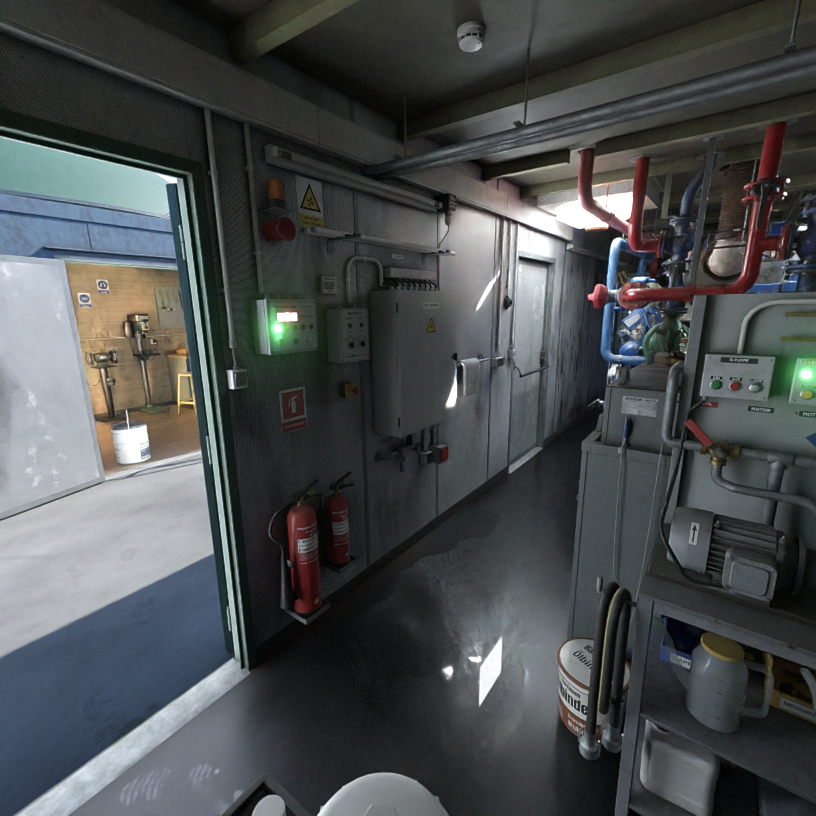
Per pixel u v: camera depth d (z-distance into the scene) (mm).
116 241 4116
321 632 2248
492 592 2541
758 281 3439
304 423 2096
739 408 1414
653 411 1642
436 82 1946
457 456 3412
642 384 1734
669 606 1168
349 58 1753
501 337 3786
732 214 3253
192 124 1520
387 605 2441
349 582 2526
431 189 2612
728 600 1174
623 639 1306
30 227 3625
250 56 1592
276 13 1428
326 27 1562
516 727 1740
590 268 5730
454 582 2635
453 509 3464
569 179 3453
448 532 3211
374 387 2468
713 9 1511
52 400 3753
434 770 1585
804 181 3483
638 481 1671
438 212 2770
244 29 1526
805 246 2473
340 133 1975
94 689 1945
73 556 2979
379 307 2335
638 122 2418
